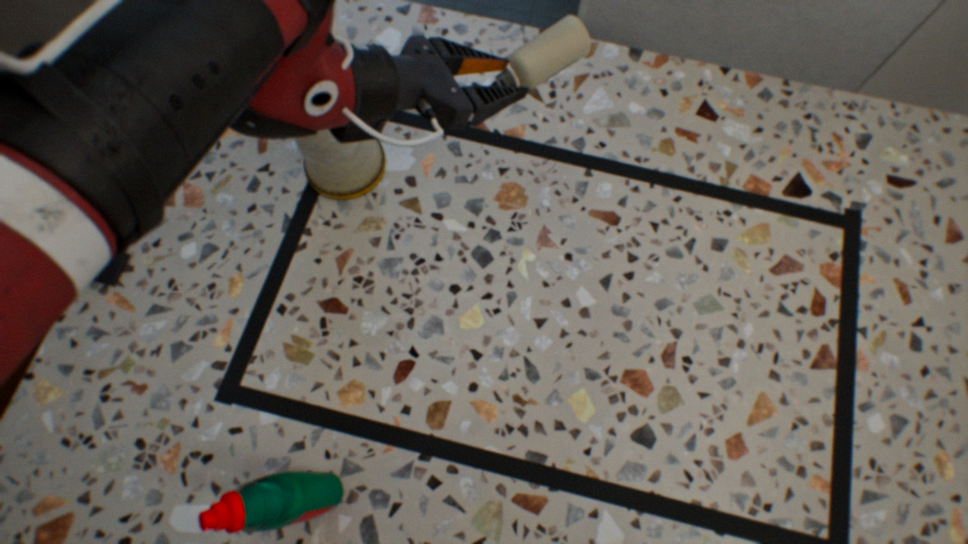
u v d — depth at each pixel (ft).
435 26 3.616
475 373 2.864
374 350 2.902
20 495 2.662
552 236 3.122
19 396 2.817
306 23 1.347
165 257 3.072
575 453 2.734
